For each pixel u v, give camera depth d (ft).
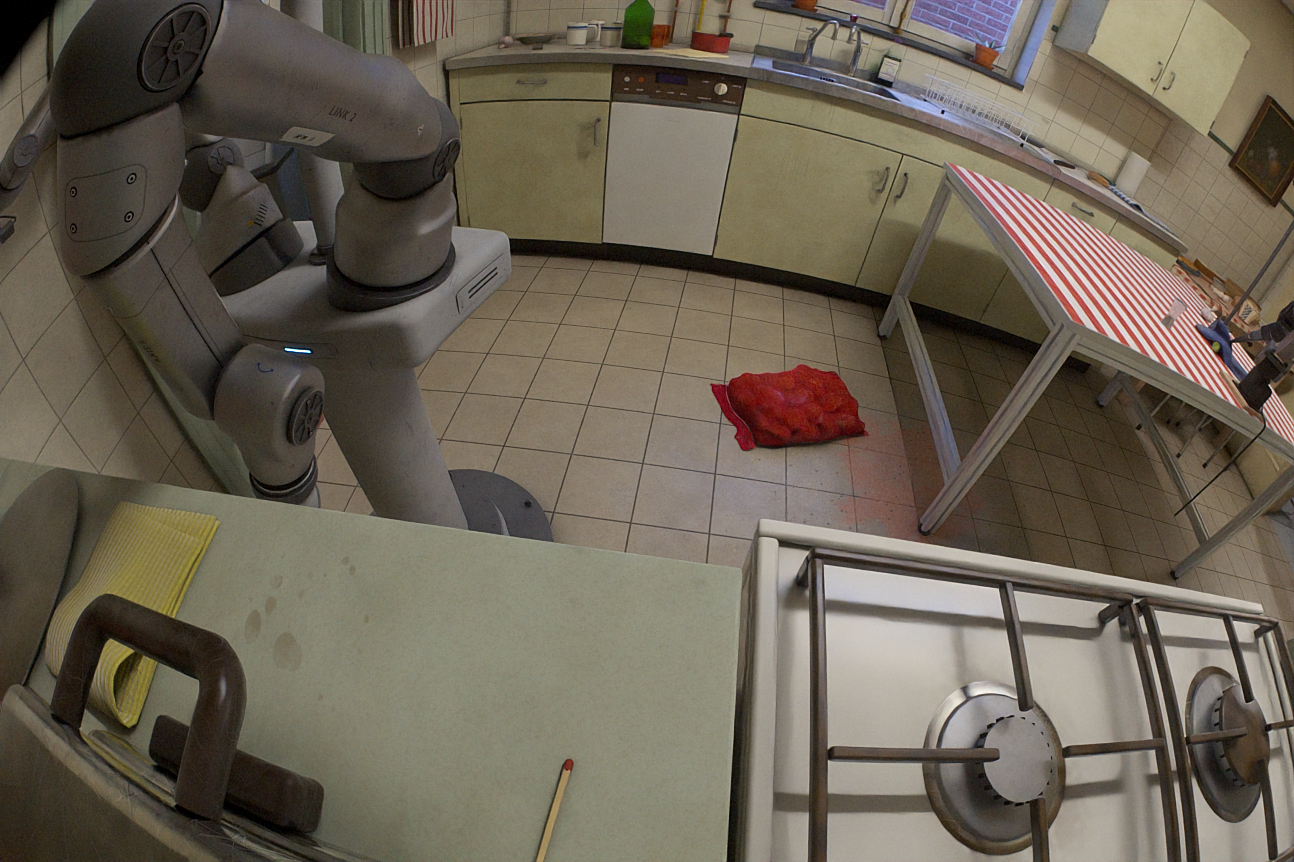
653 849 0.685
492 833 0.650
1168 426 7.456
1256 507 4.075
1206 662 1.181
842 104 4.499
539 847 0.655
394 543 0.855
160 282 0.488
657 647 0.851
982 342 7.167
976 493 5.345
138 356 1.718
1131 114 4.746
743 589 1.199
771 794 0.832
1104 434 6.647
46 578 0.521
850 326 6.598
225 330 0.772
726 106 4.684
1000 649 1.084
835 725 0.939
